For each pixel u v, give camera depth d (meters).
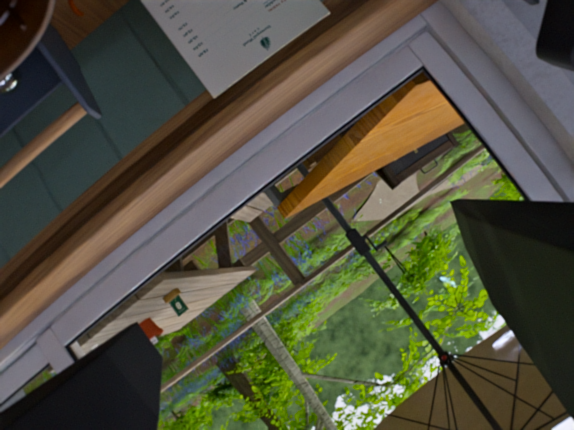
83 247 0.692
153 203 0.732
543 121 0.725
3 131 0.632
